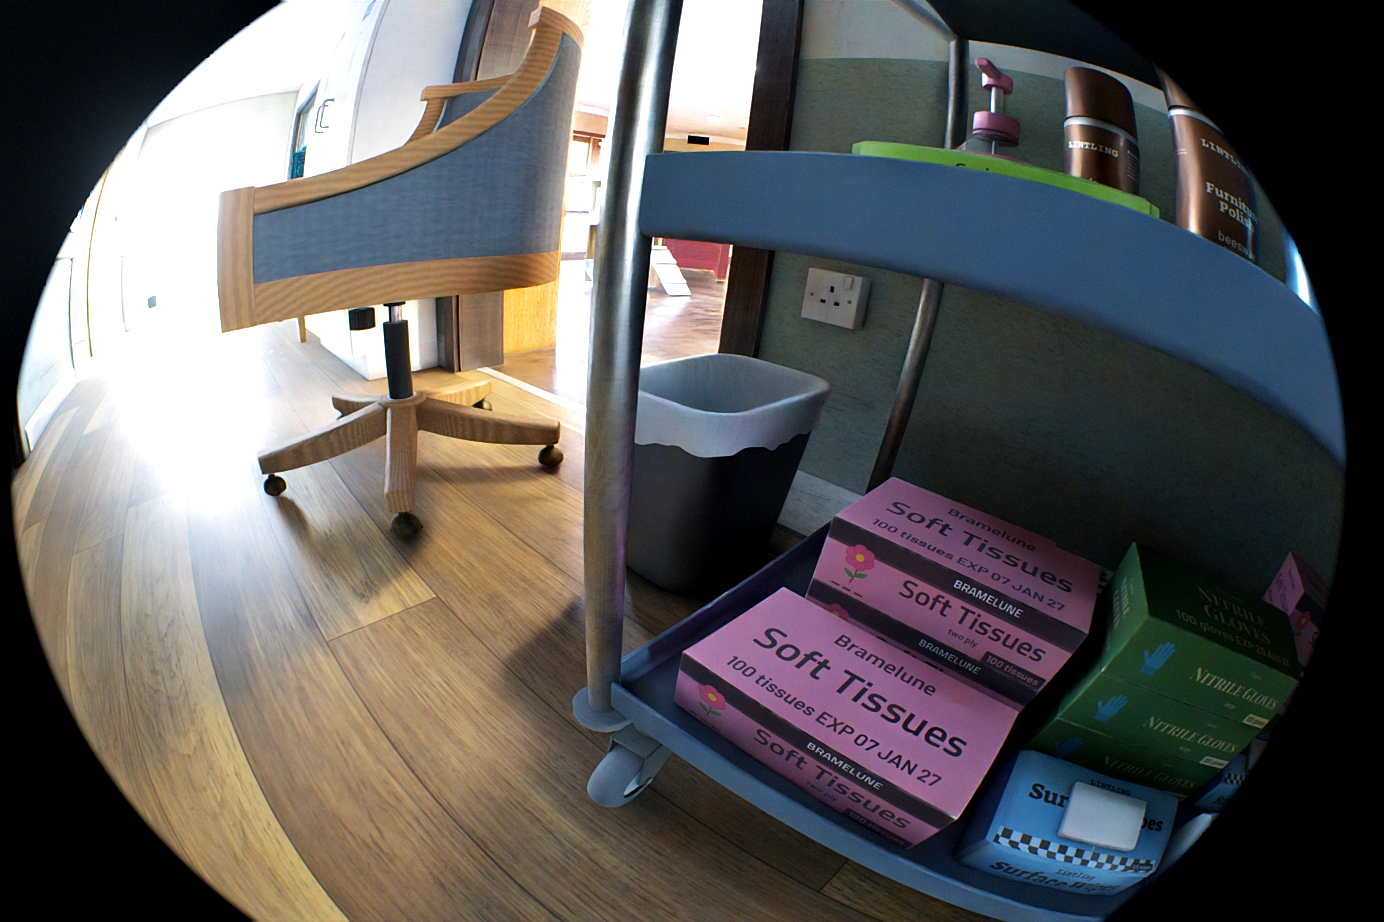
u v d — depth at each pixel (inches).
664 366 28.75
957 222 4.89
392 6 30.83
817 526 34.96
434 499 35.66
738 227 6.83
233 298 17.25
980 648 13.49
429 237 22.85
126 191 73.88
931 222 5.09
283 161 128.98
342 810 13.64
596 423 9.97
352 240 20.23
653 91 6.67
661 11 5.71
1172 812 6.93
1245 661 7.03
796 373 29.84
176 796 9.96
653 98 6.75
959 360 25.46
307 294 20.05
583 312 108.64
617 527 11.29
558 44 20.83
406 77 40.33
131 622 17.87
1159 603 9.65
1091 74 6.18
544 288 72.36
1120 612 11.22
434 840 13.65
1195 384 16.55
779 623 15.11
